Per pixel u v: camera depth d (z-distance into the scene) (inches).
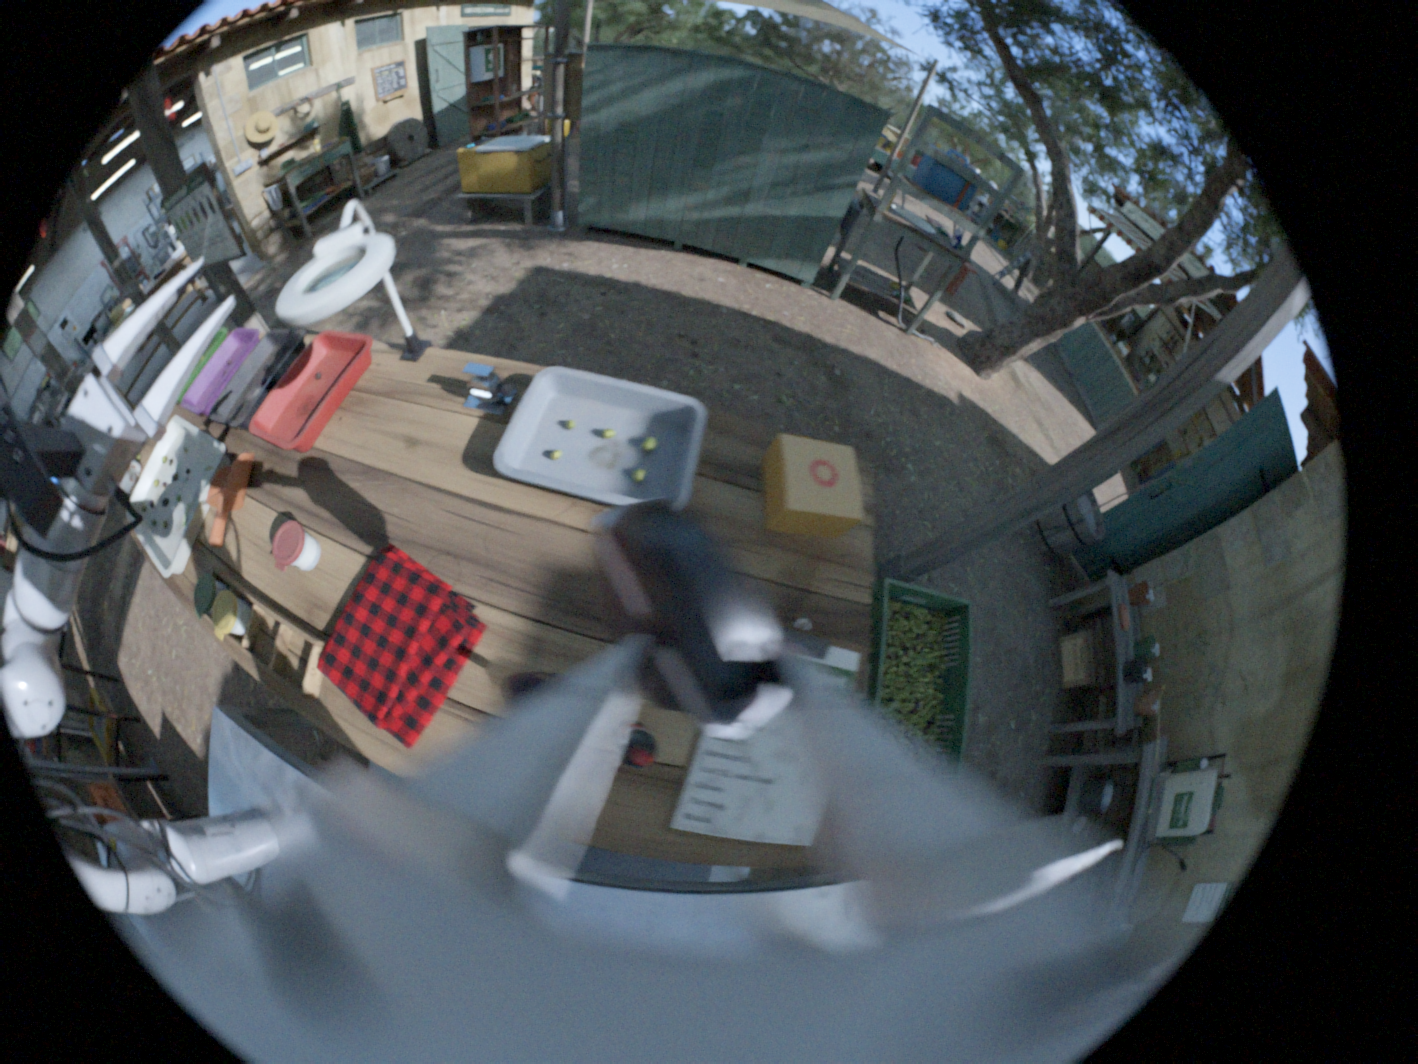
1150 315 90.63
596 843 14.70
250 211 59.54
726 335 79.02
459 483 21.34
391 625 16.75
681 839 15.29
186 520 15.65
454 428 22.77
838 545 23.16
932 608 38.61
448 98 112.11
